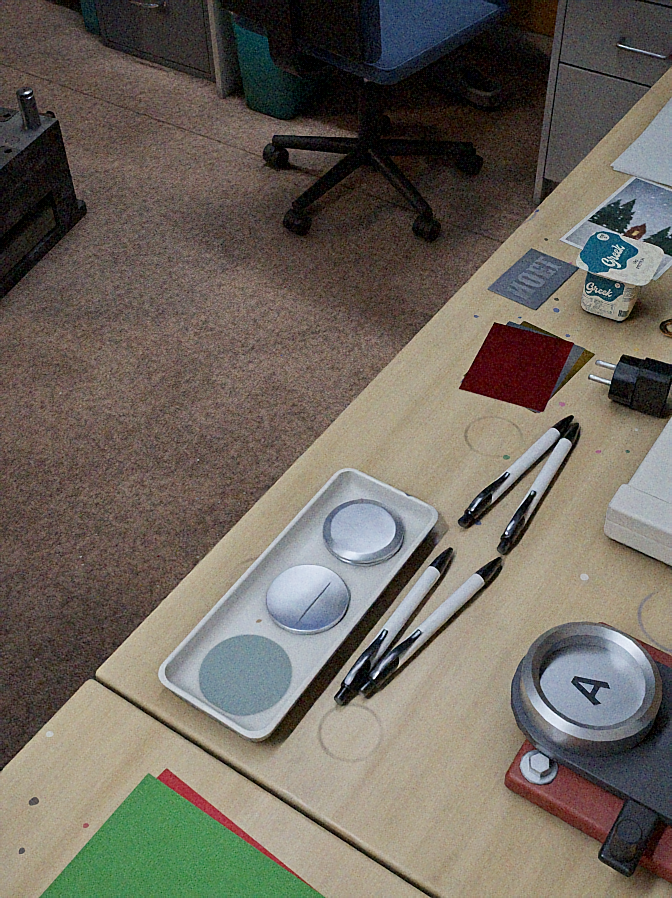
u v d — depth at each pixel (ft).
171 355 7.446
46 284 8.026
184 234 8.436
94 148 9.345
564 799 1.996
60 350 7.504
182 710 2.199
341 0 6.744
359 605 2.349
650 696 2.014
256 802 2.059
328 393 7.151
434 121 9.553
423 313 7.709
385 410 2.793
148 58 10.418
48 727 2.178
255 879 1.955
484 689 2.219
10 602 6.024
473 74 9.768
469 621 2.335
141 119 9.673
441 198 8.714
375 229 8.435
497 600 2.372
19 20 11.098
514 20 10.148
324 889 1.942
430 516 2.483
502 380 2.860
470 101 9.691
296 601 2.352
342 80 10.100
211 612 2.293
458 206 8.631
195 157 9.215
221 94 9.869
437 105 9.746
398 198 8.726
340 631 2.301
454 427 2.746
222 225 8.511
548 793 2.005
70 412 7.072
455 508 2.558
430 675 2.244
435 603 2.370
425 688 2.223
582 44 7.566
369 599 2.308
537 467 2.645
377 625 2.333
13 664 5.743
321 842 2.002
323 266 8.116
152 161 9.183
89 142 9.416
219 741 2.149
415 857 1.980
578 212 3.394
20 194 7.795
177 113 9.735
